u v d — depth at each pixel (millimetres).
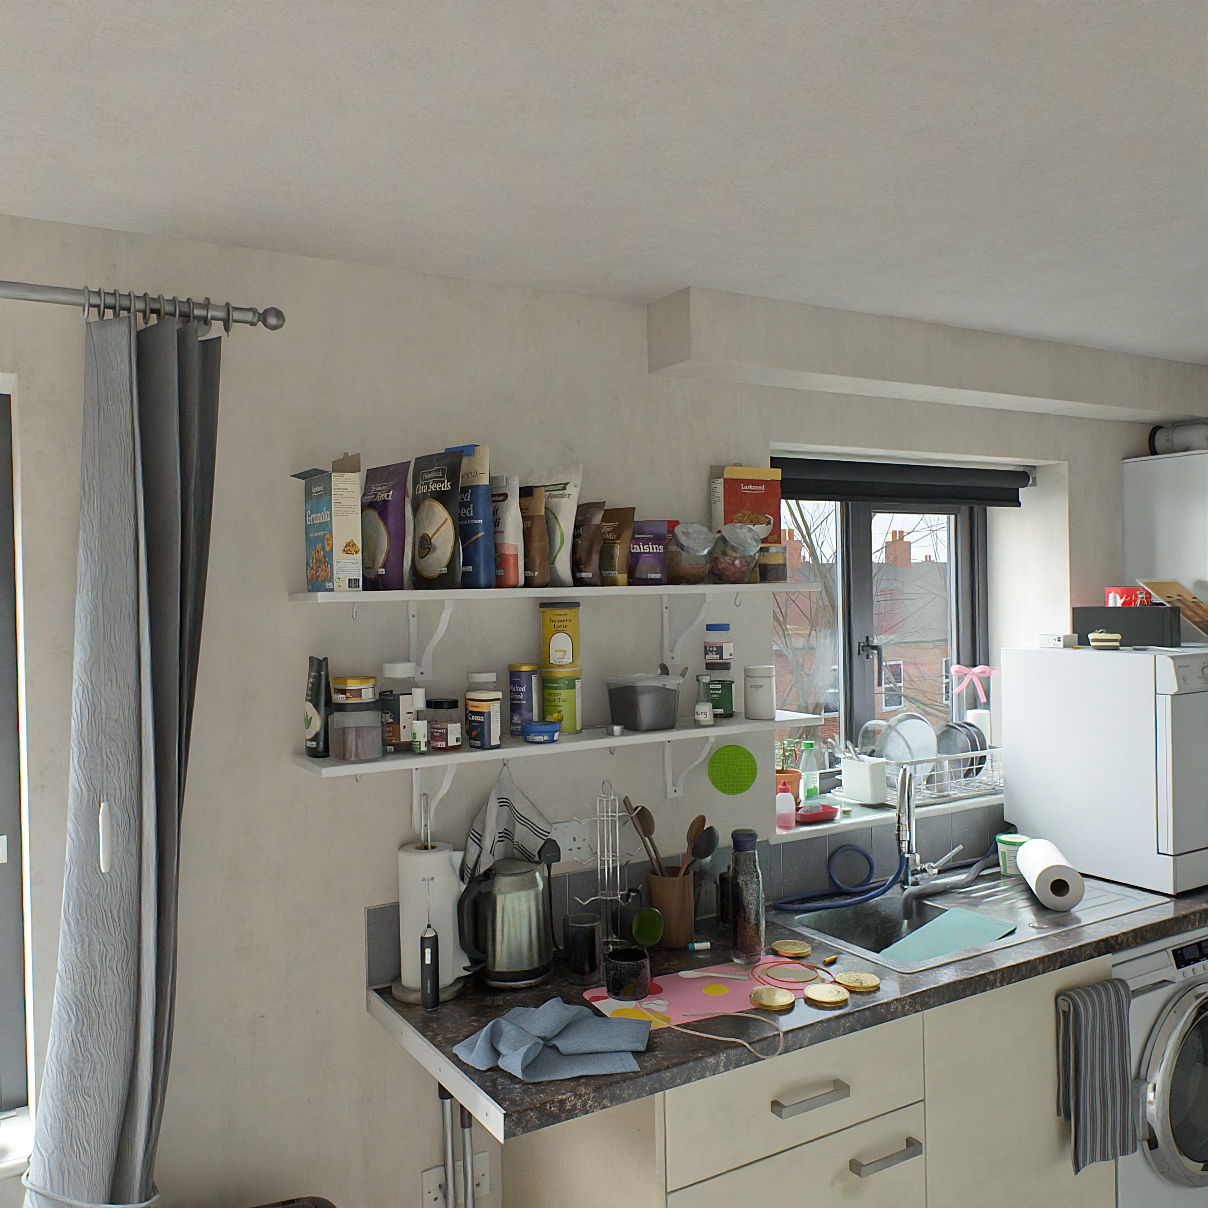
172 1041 1781
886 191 1813
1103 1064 2321
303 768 2019
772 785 2698
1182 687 2650
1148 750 2707
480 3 1207
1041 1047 2299
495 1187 2306
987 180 1772
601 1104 1719
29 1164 1818
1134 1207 2460
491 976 2144
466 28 1260
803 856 2739
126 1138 1803
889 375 2672
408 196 1794
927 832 2967
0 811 2011
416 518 2152
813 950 2334
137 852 1814
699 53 1330
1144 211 1938
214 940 2013
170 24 1238
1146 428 3496
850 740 3254
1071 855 2900
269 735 2066
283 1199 2077
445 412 2252
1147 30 1295
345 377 2143
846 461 2977
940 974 2178
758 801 2675
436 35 1275
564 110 1482
